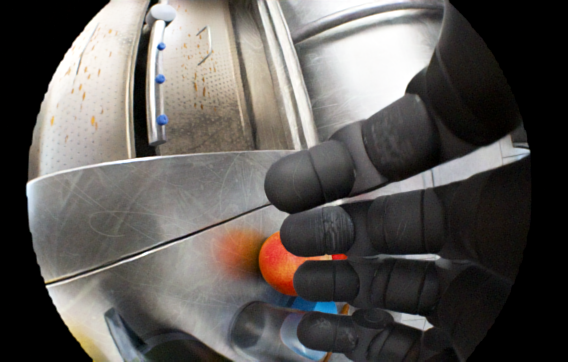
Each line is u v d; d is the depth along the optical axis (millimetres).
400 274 74
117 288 94
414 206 61
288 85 381
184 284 140
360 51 331
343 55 353
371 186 56
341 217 84
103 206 98
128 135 224
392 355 58
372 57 321
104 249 94
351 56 344
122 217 110
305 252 86
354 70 349
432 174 339
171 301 127
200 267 156
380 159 52
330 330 82
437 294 56
